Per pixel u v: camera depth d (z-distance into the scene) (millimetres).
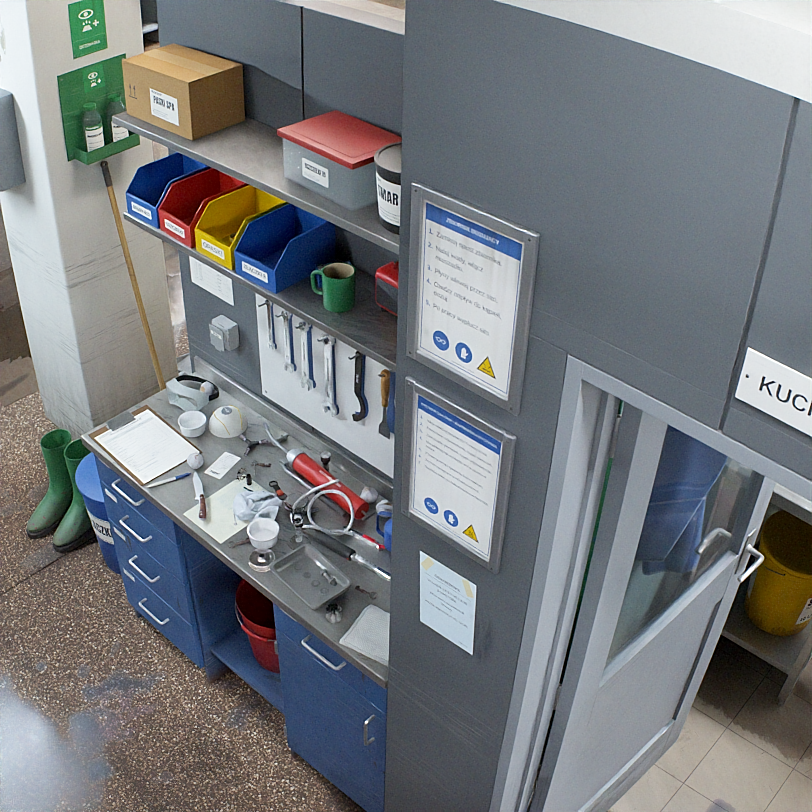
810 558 3233
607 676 2300
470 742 2275
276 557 2753
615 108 1267
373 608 2603
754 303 1259
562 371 1553
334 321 2399
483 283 1581
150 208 2731
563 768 2413
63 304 3898
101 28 3379
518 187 1447
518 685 2028
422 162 1559
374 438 2861
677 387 1406
